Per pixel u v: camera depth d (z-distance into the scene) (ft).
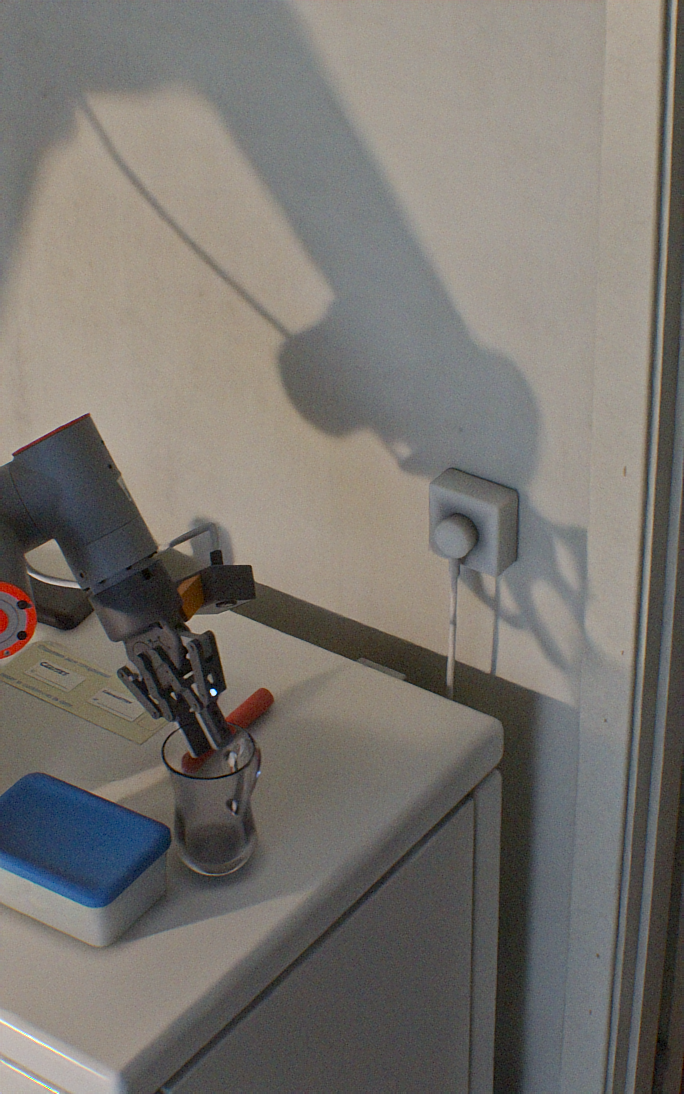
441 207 7.016
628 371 6.831
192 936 6.665
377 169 7.095
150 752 7.392
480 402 7.288
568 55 6.478
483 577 7.632
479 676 7.856
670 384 6.883
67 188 7.954
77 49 7.615
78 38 7.588
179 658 6.740
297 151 7.254
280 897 6.802
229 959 6.581
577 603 7.436
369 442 7.657
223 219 7.581
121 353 8.178
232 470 8.114
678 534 7.185
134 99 7.567
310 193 7.304
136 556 6.701
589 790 7.737
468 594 7.709
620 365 6.839
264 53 7.144
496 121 6.740
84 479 6.666
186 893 6.823
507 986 8.525
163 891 6.832
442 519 7.444
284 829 7.063
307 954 6.888
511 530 7.403
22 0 7.660
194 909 6.763
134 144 7.663
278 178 7.354
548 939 8.267
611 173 6.535
